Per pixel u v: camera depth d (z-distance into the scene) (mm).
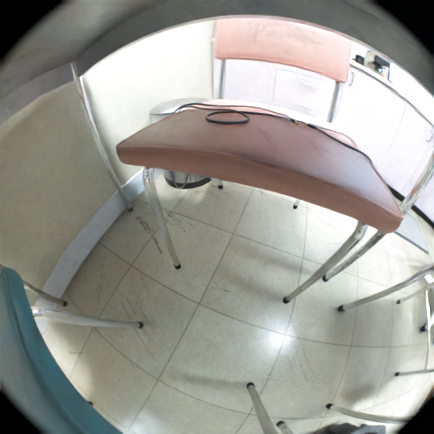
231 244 609
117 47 128
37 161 243
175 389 287
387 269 487
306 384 273
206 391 289
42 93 115
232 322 434
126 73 378
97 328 378
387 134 578
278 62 261
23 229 244
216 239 623
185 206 733
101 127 435
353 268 519
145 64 421
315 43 165
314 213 713
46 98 161
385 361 214
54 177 331
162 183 847
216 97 1042
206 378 319
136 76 430
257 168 145
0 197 132
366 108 563
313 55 199
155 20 85
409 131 407
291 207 734
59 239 411
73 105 273
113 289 480
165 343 384
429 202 550
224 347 384
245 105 299
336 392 217
